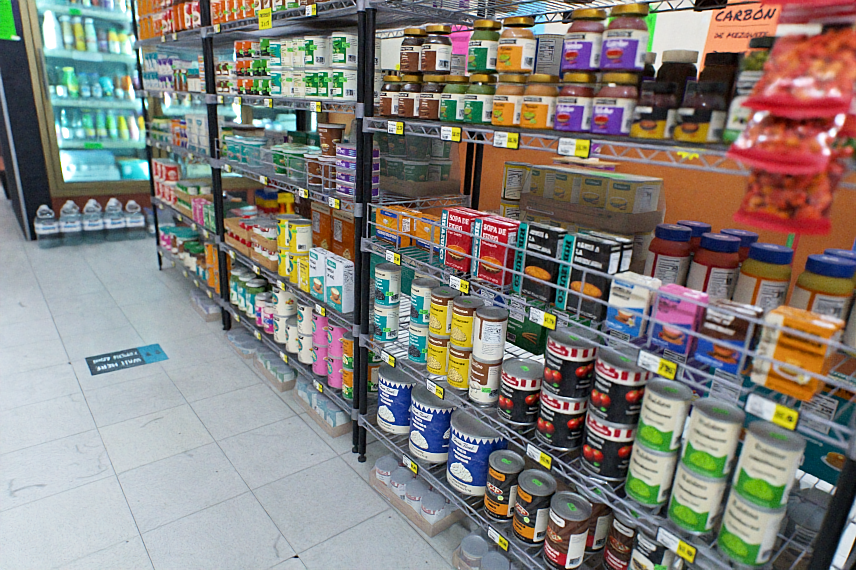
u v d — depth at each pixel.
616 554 1.165
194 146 2.699
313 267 1.878
